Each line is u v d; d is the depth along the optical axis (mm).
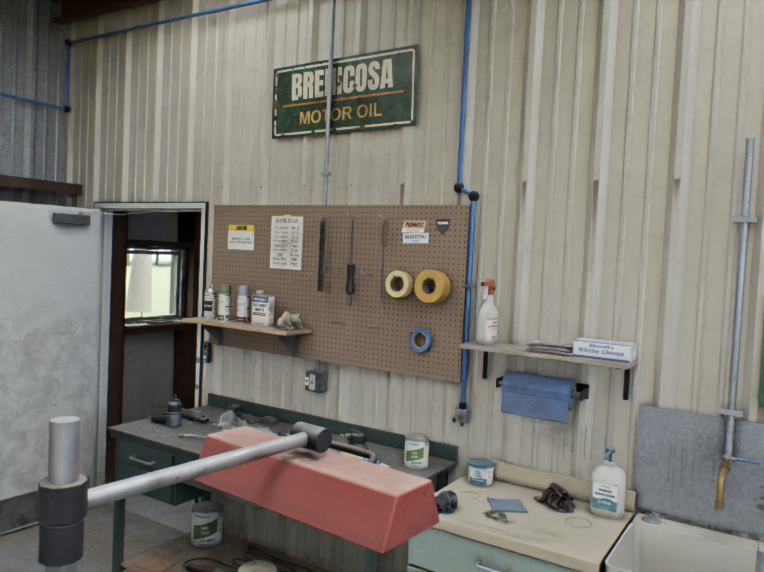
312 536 3515
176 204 4023
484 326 2787
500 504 2592
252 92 3705
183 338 5473
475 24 2975
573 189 2756
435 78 3097
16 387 4020
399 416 3214
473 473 2809
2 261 3905
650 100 2592
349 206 3283
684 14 2503
